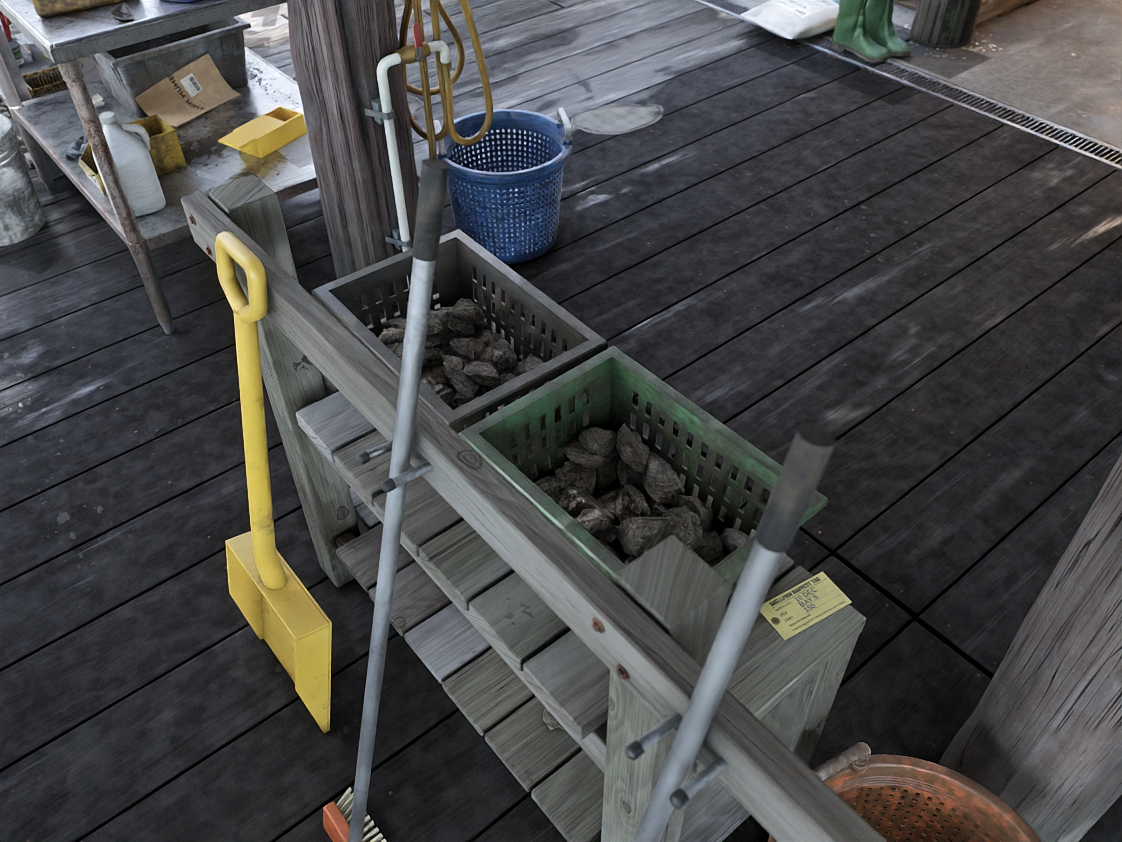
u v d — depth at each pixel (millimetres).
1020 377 2746
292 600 1793
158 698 2021
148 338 2911
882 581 2226
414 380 1094
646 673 935
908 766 1516
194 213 1523
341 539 2109
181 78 3248
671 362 2808
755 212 3406
